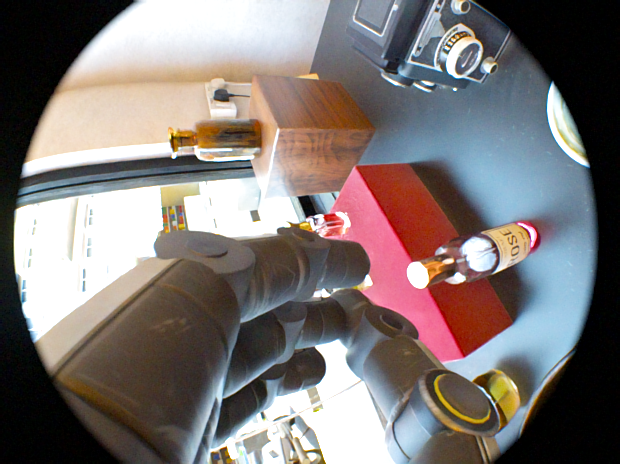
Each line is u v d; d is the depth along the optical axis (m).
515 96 0.226
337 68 0.493
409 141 0.369
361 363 0.106
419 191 0.346
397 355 0.091
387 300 0.323
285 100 0.400
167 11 0.599
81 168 0.569
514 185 0.248
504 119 0.243
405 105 0.362
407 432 0.073
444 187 0.330
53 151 0.521
